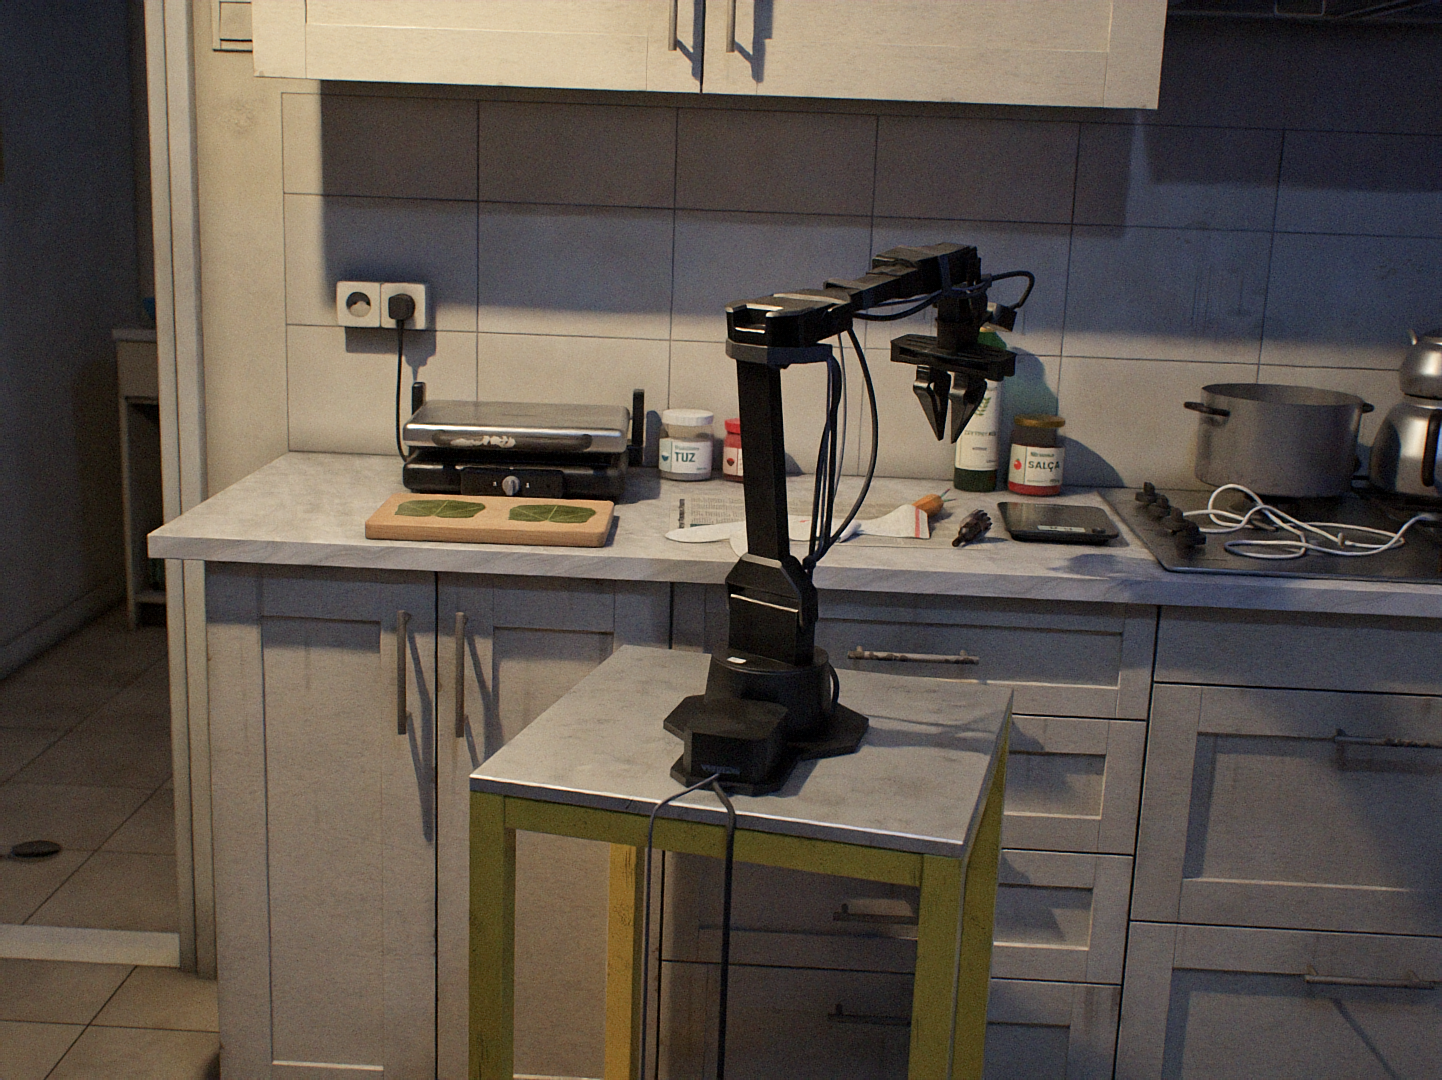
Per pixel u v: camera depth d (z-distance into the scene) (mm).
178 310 2588
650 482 2525
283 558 2079
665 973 2206
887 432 2619
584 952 2214
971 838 1597
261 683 2142
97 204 4817
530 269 2587
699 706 1818
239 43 2523
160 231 2580
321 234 2589
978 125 2512
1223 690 2090
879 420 2615
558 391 2627
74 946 2930
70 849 3327
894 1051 2226
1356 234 2524
